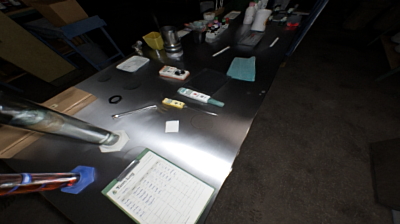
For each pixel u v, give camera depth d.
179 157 0.372
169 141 0.403
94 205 0.311
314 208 0.882
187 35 0.861
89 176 0.346
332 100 1.441
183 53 0.722
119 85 0.580
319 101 1.441
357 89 1.523
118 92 0.552
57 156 0.391
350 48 2.061
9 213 0.946
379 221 0.828
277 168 1.045
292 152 1.117
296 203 0.903
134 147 0.397
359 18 2.238
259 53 0.686
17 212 0.947
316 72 1.744
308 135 1.204
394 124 1.231
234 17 0.986
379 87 1.526
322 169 1.026
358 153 1.086
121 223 0.289
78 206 0.312
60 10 1.112
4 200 0.997
